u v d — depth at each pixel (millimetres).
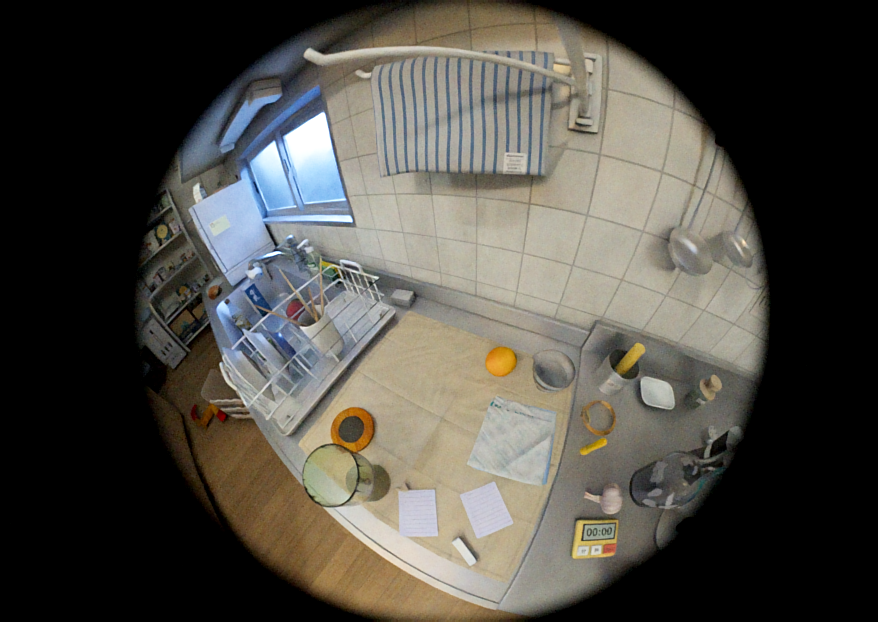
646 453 279
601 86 159
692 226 211
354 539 673
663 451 268
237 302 878
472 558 201
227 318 819
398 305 654
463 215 432
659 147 176
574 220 329
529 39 154
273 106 394
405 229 534
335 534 678
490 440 350
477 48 192
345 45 224
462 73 179
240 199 756
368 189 496
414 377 469
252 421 1110
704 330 282
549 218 350
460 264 527
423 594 475
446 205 434
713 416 270
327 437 364
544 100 190
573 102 196
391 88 199
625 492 239
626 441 309
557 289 438
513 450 332
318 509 766
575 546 187
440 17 158
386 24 180
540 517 246
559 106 216
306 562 515
